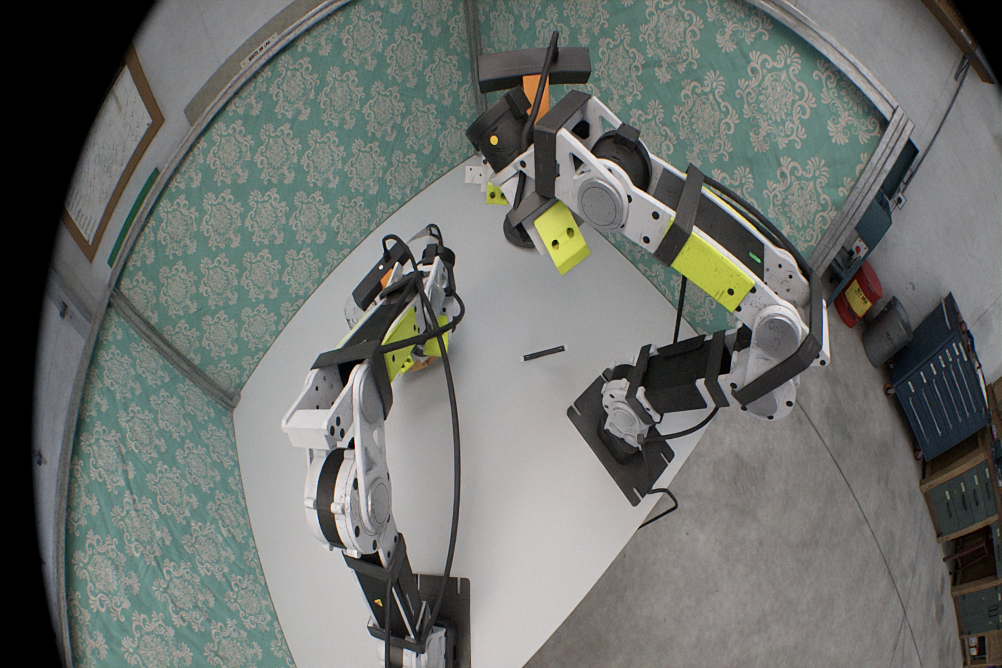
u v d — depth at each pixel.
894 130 0.116
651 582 1.275
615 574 1.285
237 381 0.632
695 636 1.204
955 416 0.875
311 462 0.245
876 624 1.118
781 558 1.285
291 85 0.327
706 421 0.449
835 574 1.240
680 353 0.392
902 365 1.366
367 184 0.688
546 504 0.593
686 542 1.320
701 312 0.655
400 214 0.822
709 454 1.431
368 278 0.449
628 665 1.178
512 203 0.266
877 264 1.429
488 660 0.513
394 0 0.359
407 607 0.314
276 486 0.585
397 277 0.407
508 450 0.620
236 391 0.633
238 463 0.593
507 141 0.231
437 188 0.852
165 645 0.146
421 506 0.587
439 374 0.664
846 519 1.324
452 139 0.800
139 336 0.222
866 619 1.139
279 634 0.474
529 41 0.502
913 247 1.015
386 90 0.536
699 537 1.325
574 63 0.230
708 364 0.340
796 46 0.175
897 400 1.578
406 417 0.637
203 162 0.234
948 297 0.805
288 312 0.701
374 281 0.451
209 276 0.400
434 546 0.567
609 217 0.231
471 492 0.597
